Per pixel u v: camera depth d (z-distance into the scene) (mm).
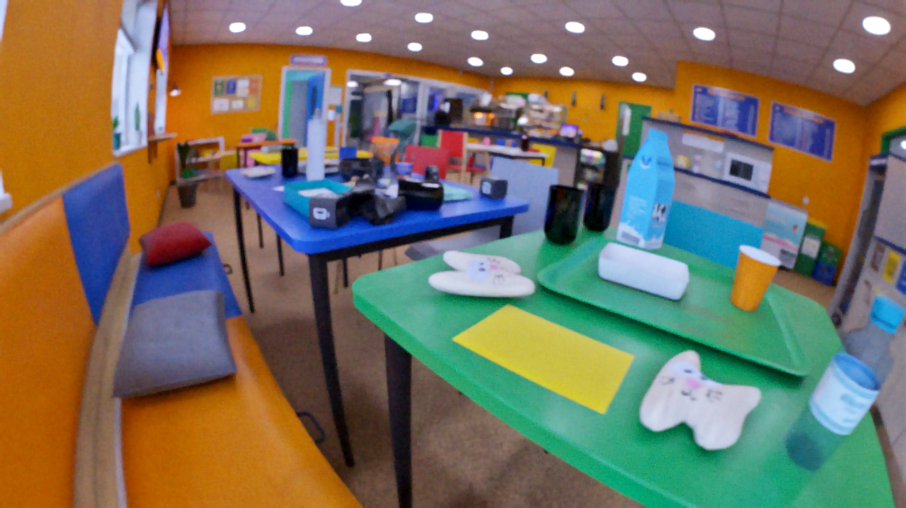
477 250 597
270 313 1597
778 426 204
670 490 171
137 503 245
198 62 4239
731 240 874
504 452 997
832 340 335
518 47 5624
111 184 765
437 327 364
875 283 1138
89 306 486
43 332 232
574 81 7821
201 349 521
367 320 1675
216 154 4448
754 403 218
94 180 603
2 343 123
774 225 3155
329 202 612
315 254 622
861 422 165
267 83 5416
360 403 1143
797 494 129
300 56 5654
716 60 3431
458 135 3032
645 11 2751
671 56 4010
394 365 469
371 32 5059
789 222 2985
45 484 110
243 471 386
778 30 1821
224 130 5138
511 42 5327
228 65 4697
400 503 627
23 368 155
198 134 4775
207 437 420
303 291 1863
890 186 1068
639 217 687
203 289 880
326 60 6097
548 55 5895
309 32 4733
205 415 464
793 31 1678
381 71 7108
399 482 588
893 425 523
